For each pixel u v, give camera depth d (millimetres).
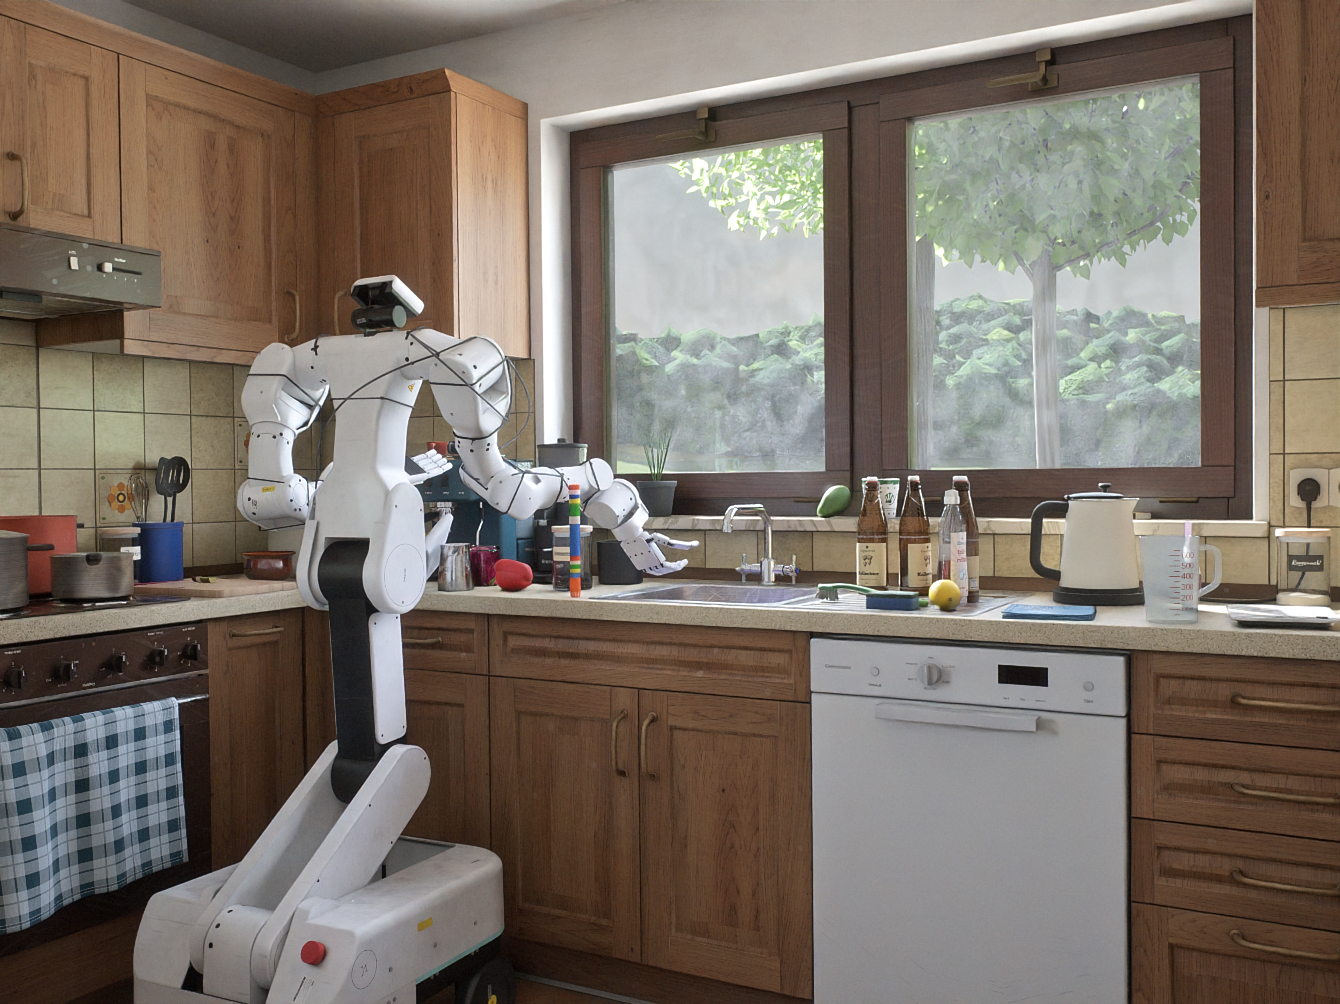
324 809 2558
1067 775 2227
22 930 2410
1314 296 2254
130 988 2721
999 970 2294
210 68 3112
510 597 2806
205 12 3382
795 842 2504
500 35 3543
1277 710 2077
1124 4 2720
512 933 2856
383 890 2405
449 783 2939
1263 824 2085
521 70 3509
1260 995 2093
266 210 3298
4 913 2303
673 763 2648
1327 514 2541
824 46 3063
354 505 2533
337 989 2149
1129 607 2457
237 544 3618
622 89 3349
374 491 2514
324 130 3429
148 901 2404
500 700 2859
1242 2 2663
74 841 2450
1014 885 2278
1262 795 2045
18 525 2750
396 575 2502
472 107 3283
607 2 3339
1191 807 2140
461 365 2449
